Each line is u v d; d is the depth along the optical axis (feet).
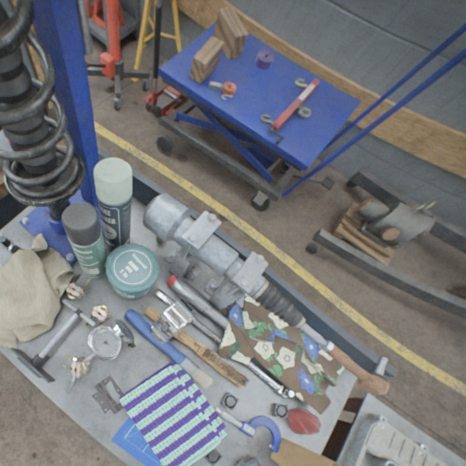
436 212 5.848
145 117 6.233
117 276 1.577
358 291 5.349
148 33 6.874
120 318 1.783
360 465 1.759
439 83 4.650
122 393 1.639
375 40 4.693
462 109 4.718
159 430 1.564
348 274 5.452
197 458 1.531
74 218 1.218
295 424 1.618
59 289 1.682
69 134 1.234
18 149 1.111
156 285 1.875
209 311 1.761
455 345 5.183
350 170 6.180
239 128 4.296
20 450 3.867
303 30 5.070
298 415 1.624
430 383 4.882
